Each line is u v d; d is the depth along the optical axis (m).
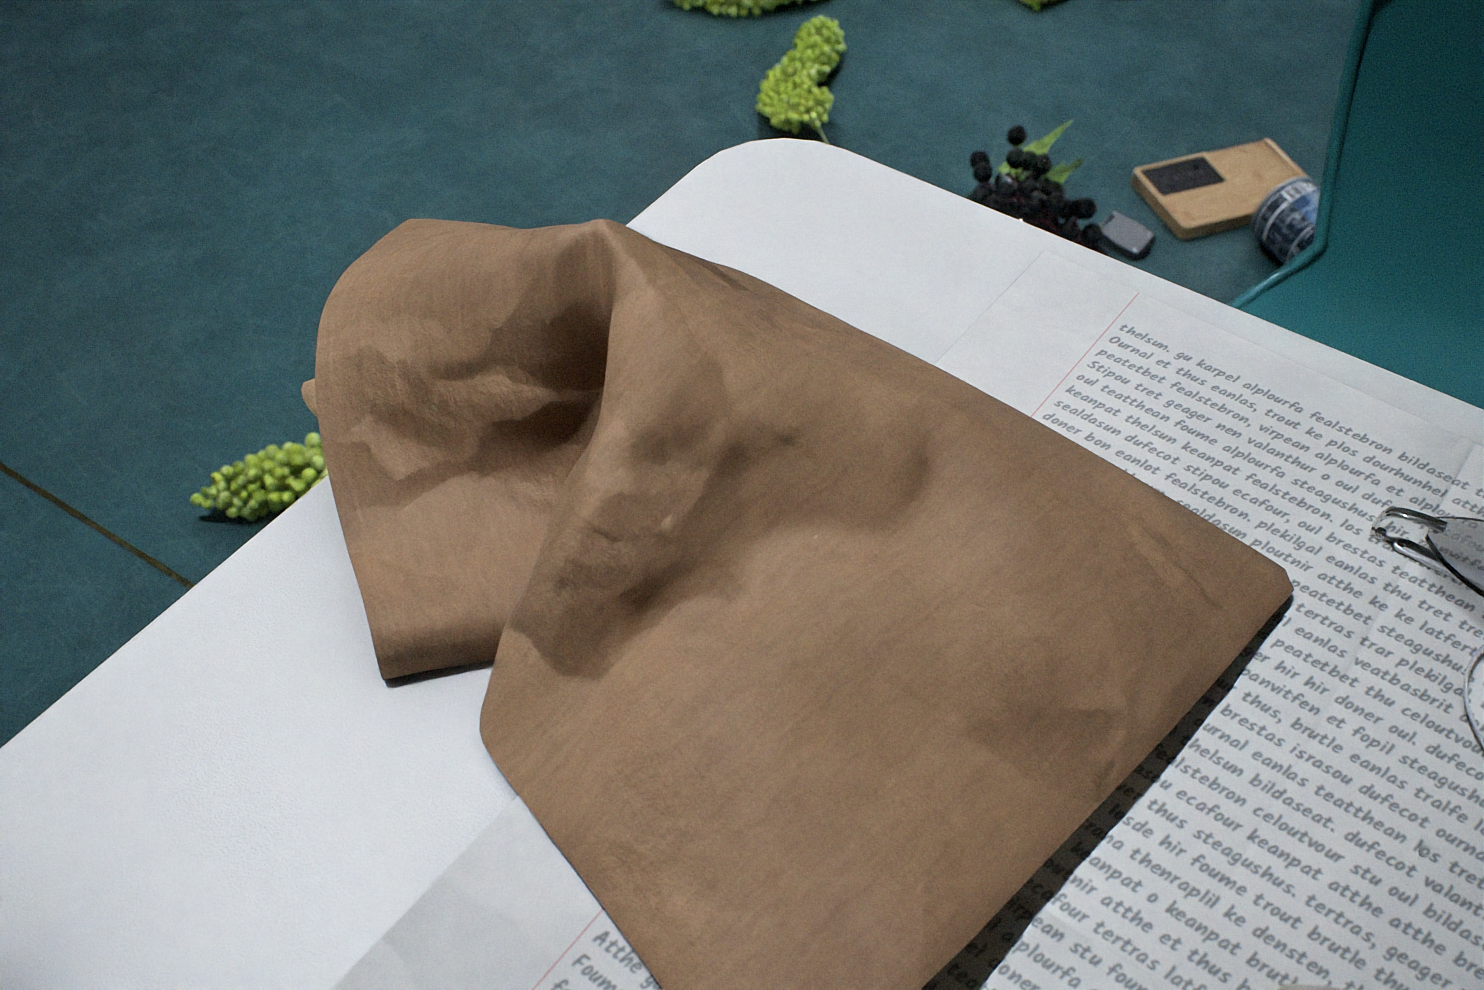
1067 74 1.871
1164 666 0.341
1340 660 0.363
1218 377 0.432
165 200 1.682
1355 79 0.777
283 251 1.620
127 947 0.311
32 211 1.667
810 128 1.787
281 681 0.358
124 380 1.479
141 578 1.307
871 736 0.316
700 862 0.305
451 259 0.383
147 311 1.551
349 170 1.723
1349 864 0.326
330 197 1.688
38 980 0.306
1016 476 0.356
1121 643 0.339
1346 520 0.395
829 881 0.298
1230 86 1.854
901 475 0.353
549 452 0.382
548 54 1.897
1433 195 0.804
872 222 0.482
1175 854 0.327
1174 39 1.930
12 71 1.863
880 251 0.472
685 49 1.907
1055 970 0.309
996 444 0.360
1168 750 0.345
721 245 0.474
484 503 0.384
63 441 1.421
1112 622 0.341
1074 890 0.321
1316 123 1.800
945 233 0.478
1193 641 0.348
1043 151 1.655
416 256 0.395
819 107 1.712
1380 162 0.802
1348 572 0.382
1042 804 0.318
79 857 0.326
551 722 0.337
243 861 0.325
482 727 0.341
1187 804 0.336
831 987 0.290
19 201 1.679
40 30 1.930
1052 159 1.746
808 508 0.345
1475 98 0.767
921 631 0.329
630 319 0.338
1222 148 1.763
